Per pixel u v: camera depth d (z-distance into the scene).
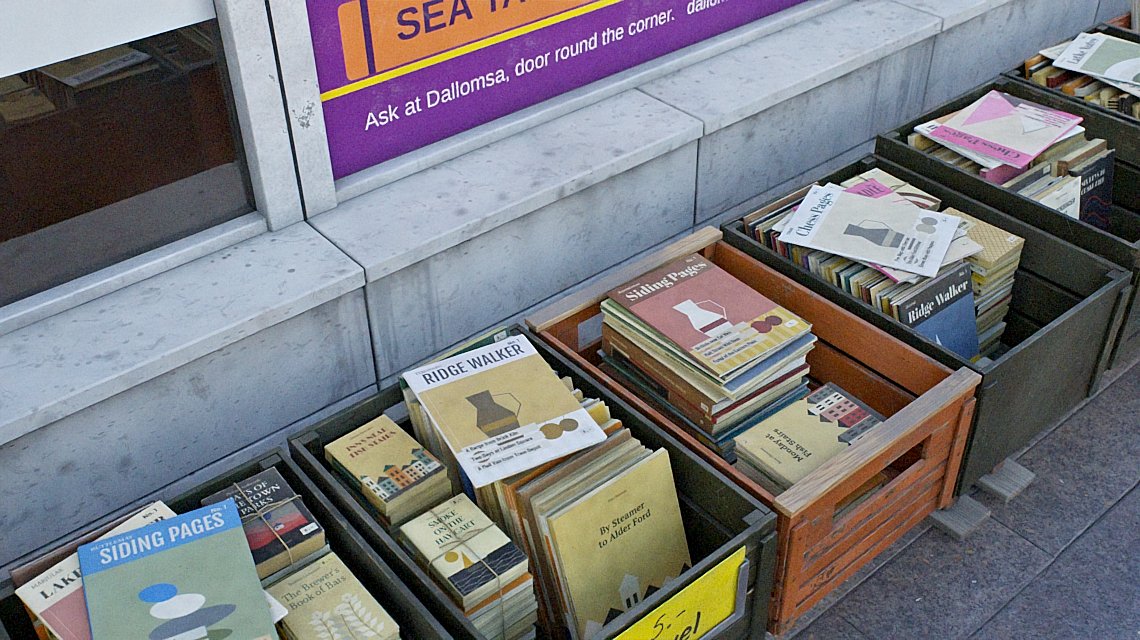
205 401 2.073
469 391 1.722
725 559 1.512
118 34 1.934
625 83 2.729
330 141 2.307
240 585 1.424
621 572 1.636
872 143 3.148
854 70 2.930
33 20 1.835
